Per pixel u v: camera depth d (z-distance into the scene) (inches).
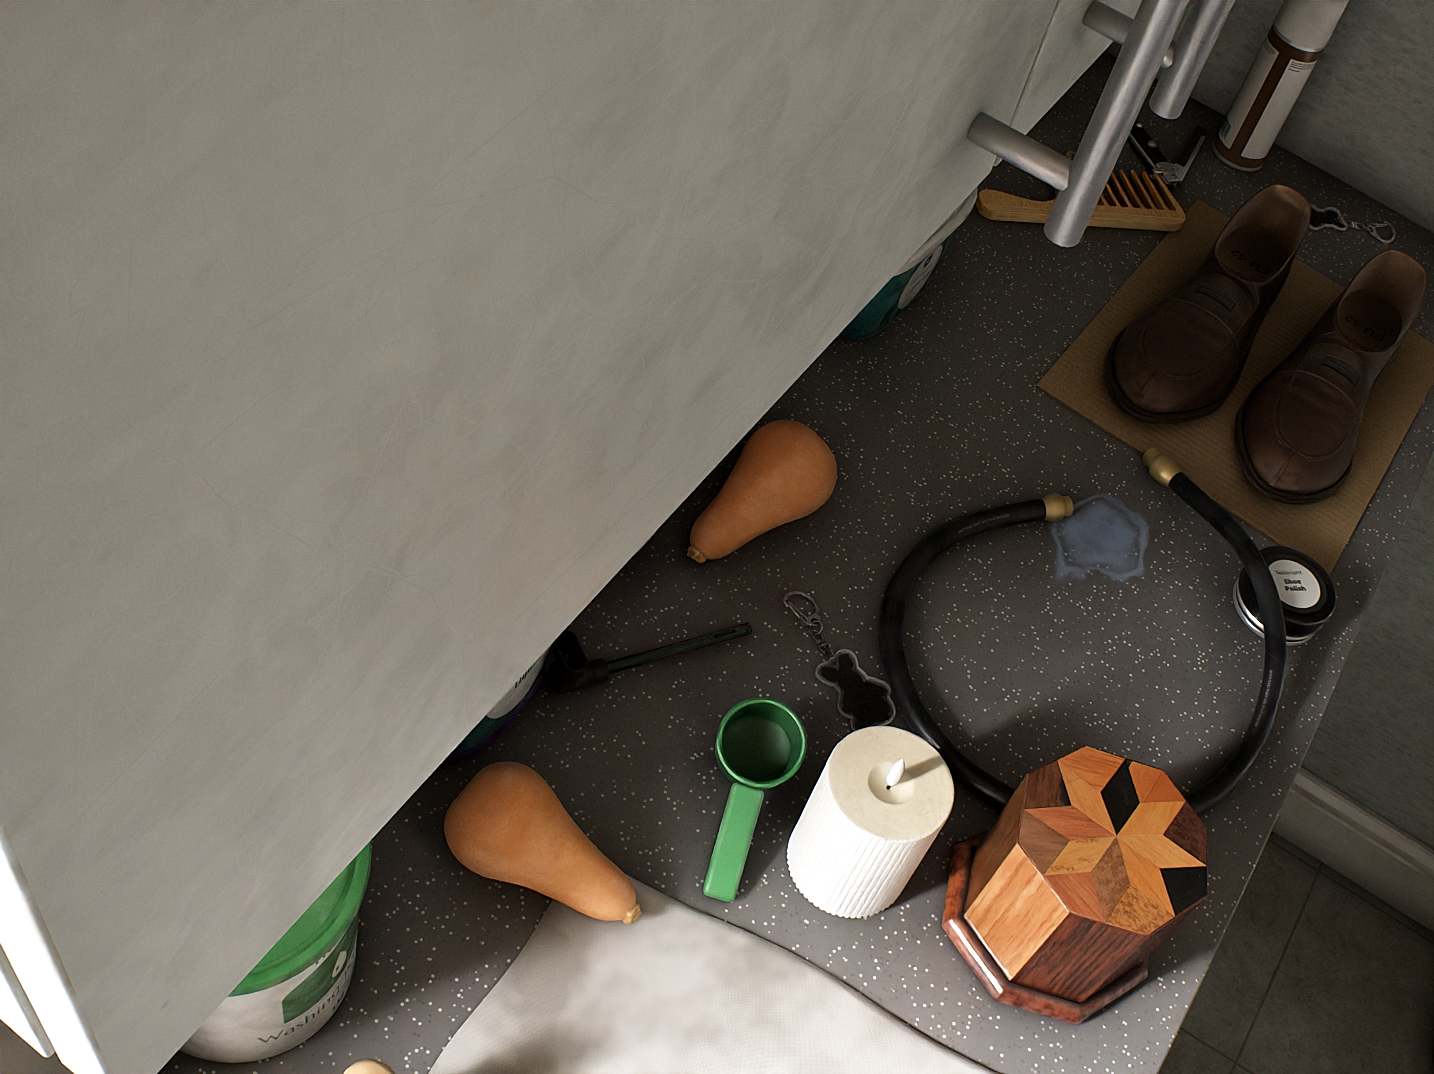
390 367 9.00
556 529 13.26
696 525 41.62
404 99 7.53
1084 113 58.47
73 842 8.67
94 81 5.58
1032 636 42.65
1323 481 47.04
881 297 46.76
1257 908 80.43
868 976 35.73
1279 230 53.70
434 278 8.87
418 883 35.11
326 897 29.19
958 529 43.71
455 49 7.68
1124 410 48.08
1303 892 81.52
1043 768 34.62
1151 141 57.03
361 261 8.05
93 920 9.43
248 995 28.54
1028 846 33.33
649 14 9.34
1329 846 81.85
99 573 7.46
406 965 33.88
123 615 7.87
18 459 6.42
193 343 7.12
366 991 33.35
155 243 6.45
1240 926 79.59
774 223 13.83
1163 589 44.56
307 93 6.81
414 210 8.24
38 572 6.99
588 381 11.98
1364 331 51.84
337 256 7.81
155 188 6.25
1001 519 44.30
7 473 6.40
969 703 40.92
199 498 7.92
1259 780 41.08
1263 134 56.84
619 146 10.06
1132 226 54.31
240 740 9.96
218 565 8.48
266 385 7.90
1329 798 79.91
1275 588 42.99
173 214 6.45
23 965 9.90
